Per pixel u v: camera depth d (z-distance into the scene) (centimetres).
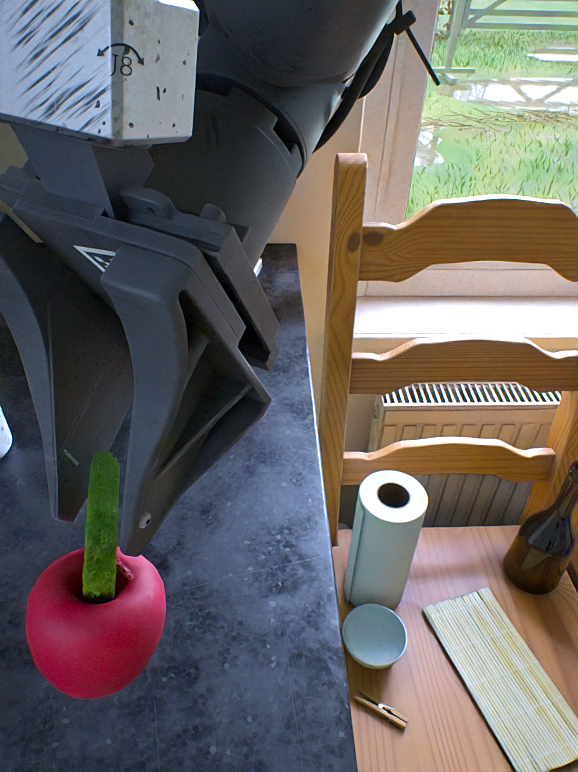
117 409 24.0
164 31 10.4
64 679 20.7
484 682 79.9
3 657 37.4
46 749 33.4
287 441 53.1
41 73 10.3
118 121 10.1
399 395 98.8
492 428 97.6
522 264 101.4
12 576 41.9
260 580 42.1
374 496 76.8
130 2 9.4
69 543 44.2
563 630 86.7
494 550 97.3
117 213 15.9
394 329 96.4
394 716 75.9
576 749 73.4
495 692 78.9
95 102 10.1
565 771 72.4
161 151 18.8
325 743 34.0
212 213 15.9
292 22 15.8
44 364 19.6
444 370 81.9
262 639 38.7
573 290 105.0
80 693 21.3
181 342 15.9
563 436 88.8
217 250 15.2
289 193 21.6
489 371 82.3
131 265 14.8
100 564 20.1
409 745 74.3
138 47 9.9
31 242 17.5
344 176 66.6
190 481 22.7
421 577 93.1
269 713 35.2
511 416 96.0
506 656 82.8
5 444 50.4
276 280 75.9
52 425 20.7
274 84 18.3
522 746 73.7
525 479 93.4
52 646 20.2
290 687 36.4
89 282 20.0
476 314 100.5
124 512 20.6
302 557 43.6
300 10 15.4
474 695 78.4
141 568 22.8
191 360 17.6
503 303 103.5
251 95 19.8
